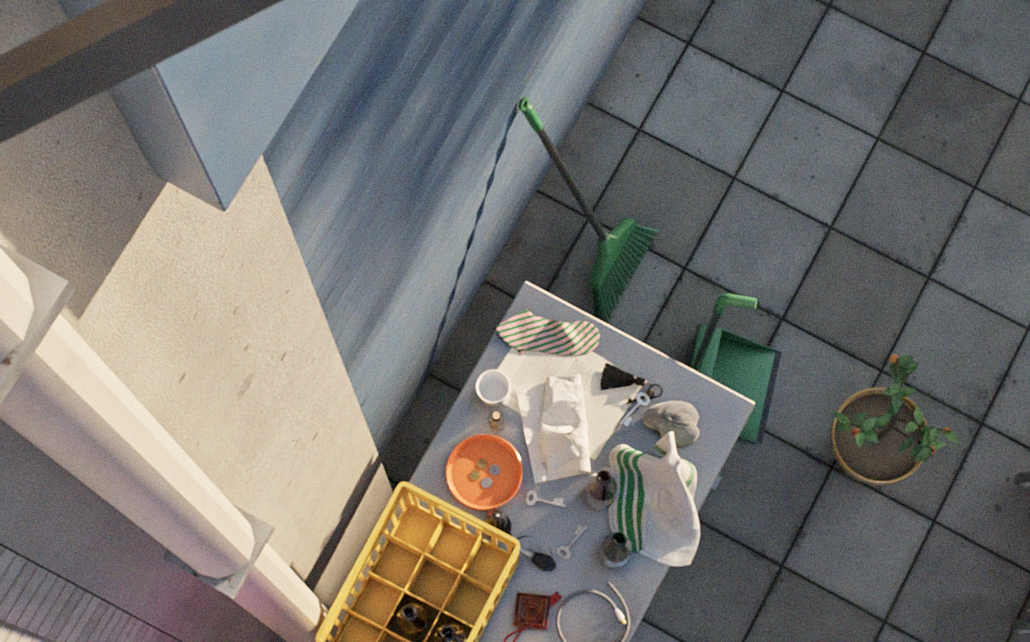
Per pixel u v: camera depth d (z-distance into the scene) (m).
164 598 2.892
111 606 2.624
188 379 2.425
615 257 4.757
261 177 2.289
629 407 4.036
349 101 2.864
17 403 1.618
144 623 2.852
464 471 3.991
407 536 3.948
